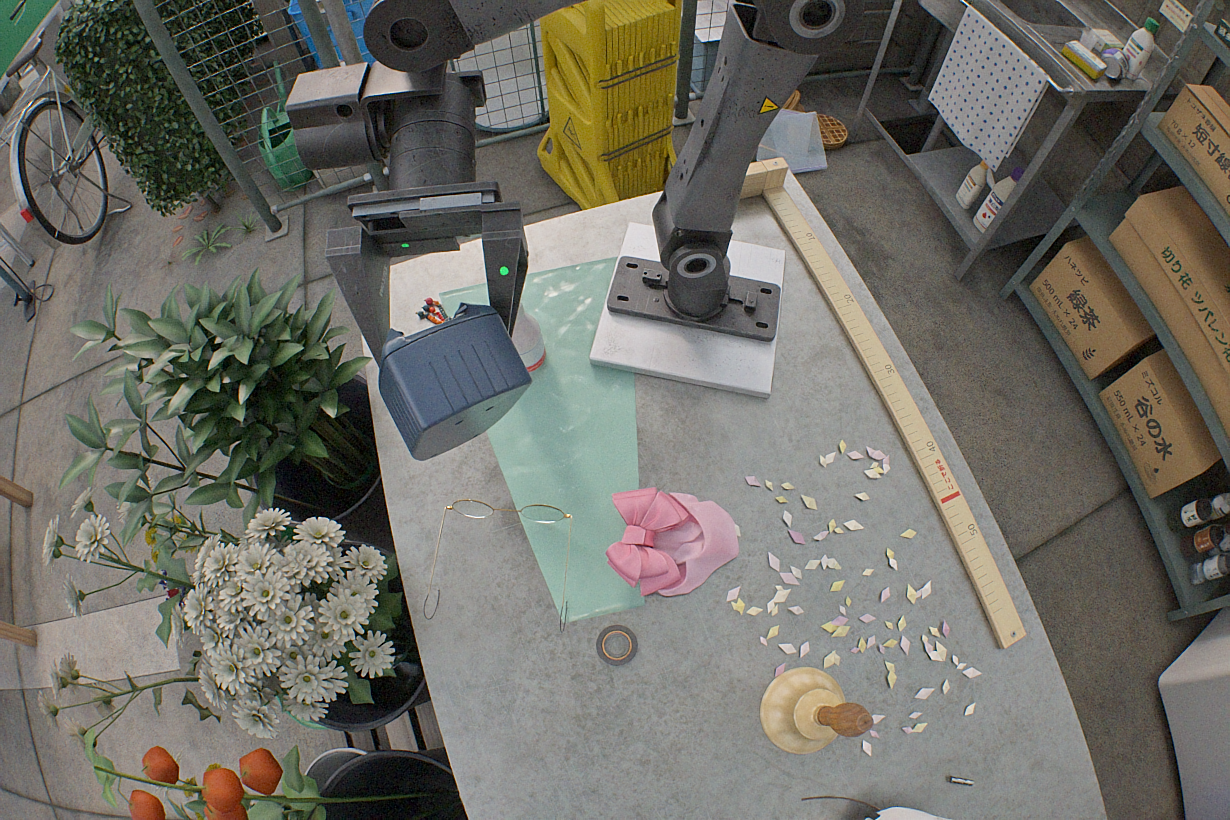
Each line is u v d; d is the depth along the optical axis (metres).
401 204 0.359
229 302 0.534
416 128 0.367
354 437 0.935
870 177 1.965
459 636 0.516
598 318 0.673
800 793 0.452
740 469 0.595
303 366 0.576
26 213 1.335
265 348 0.525
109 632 1.205
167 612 0.462
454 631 0.518
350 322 1.668
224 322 0.506
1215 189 0.916
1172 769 1.030
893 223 1.867
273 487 0.540
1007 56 1.188
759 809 0.446
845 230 1.845
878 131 2.087
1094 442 1.511
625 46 1.269
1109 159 1.157
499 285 0.376
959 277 1.756
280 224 1.823
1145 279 1.195
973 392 1.584
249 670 0.382
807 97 2.166
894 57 2.200
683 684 0.500
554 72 1.496
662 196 0.549
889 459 0.599
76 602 0.348
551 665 0.507
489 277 0.372
